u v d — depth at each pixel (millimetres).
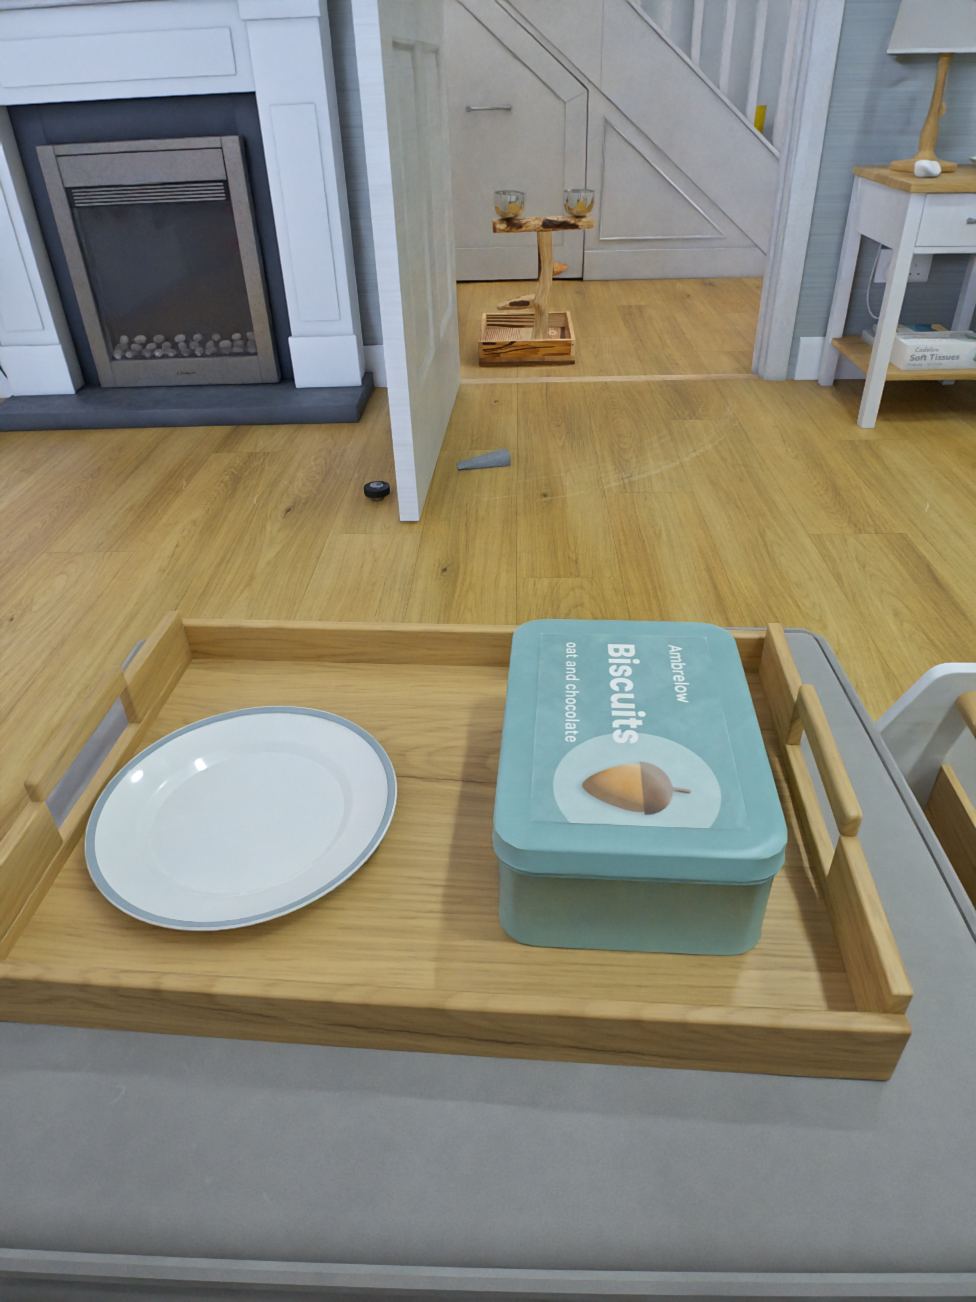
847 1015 340
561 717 441
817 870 437
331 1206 323
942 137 2117
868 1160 330
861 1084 354
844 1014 341
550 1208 320
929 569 1542
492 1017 351
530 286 3606
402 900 432
